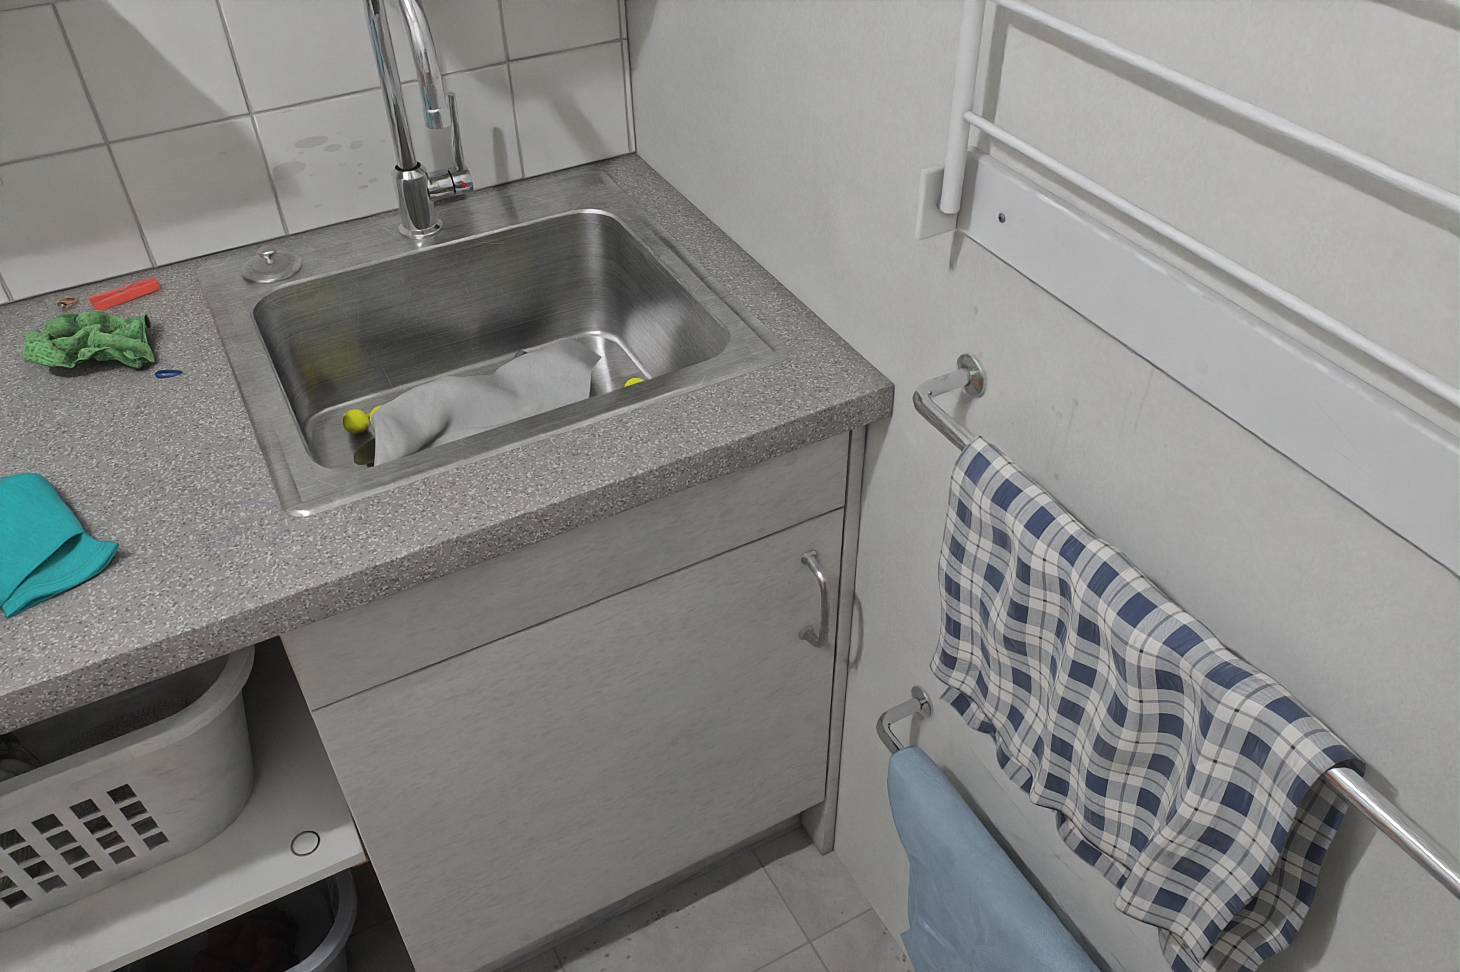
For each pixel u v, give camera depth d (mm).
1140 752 847
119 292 1288
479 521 1006
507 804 1312
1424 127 592
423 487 1042
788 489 1228
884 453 1219
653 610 1237
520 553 1095
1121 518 908
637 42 1443
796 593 1343
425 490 1039
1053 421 944
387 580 984
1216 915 827
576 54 1441
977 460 923
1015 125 869
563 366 1415
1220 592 836
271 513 1019
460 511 1017
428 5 1322
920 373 1103
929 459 1140
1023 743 986
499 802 1303
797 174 1190
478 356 1479
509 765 1273
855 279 1155
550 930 1514
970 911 1167
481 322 1455
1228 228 724
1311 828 770
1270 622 802
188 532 1002
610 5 1425
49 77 1185
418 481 1049
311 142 1349
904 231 1049
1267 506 769
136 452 1087
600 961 1647
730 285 1298
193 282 1323
